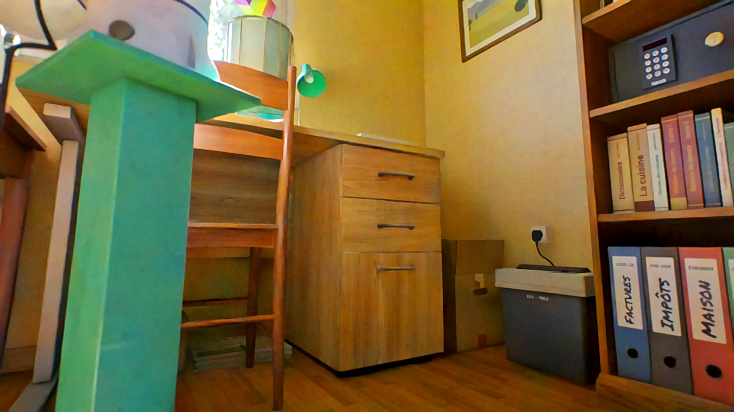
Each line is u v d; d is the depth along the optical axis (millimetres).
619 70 1068
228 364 1253
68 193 1070
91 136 523
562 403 976
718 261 798
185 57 528
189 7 541
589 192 1025
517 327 1307
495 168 1768
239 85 946
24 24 601
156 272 503
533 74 1633
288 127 1023
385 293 1231
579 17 1088
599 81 1099
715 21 893
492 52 1839
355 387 1079
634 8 1009
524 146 1643
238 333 1548
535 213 1572
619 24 1082
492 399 999
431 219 1370
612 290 972
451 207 1996
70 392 465
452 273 1461
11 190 1175
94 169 506
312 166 1417
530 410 934
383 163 1288
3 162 1025
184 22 532
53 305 1025
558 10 1555
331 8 1988
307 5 1914
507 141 1722
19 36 1289
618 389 919
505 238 1690
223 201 1419
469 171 1907
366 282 1198
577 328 1132
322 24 1948
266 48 1152
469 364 1290
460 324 1436
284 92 1021
